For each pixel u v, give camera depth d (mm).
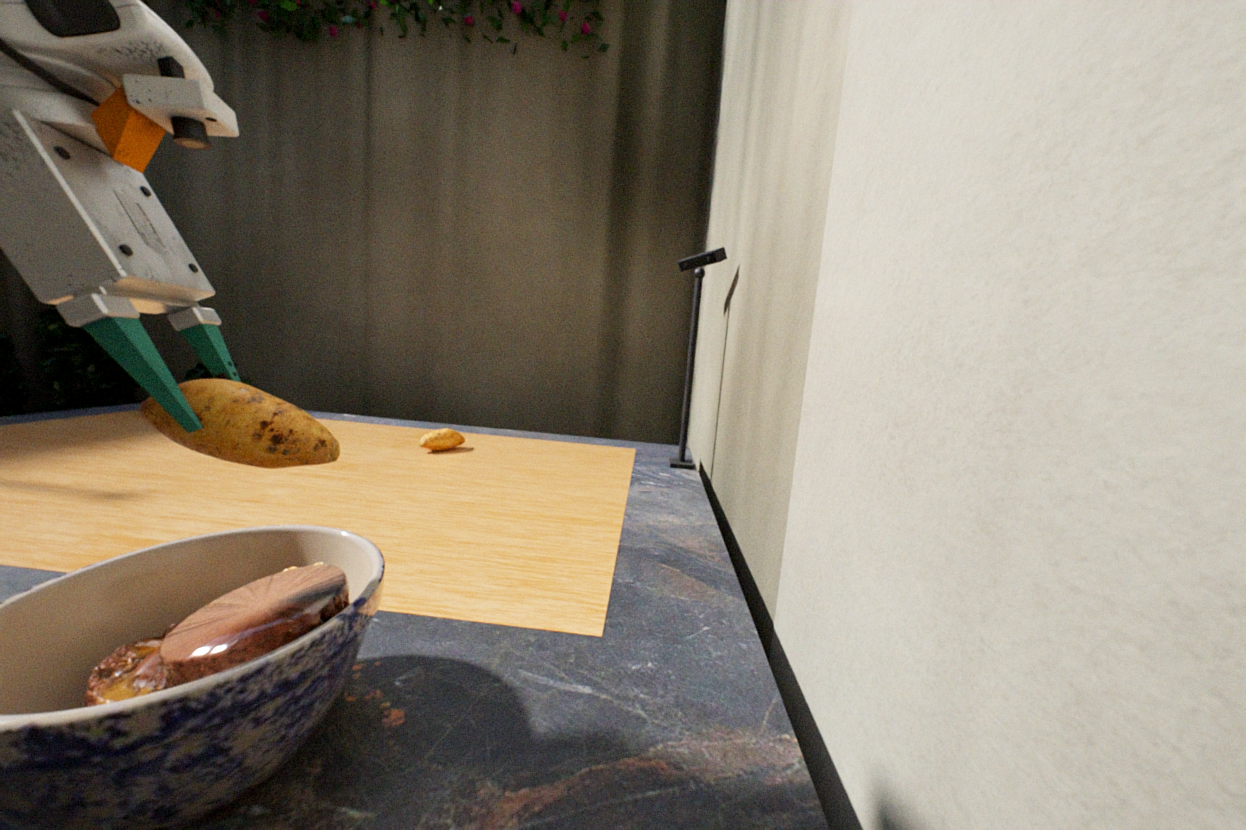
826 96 512
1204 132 145
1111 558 162
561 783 280
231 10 1782
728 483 878
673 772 293
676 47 1716
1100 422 170
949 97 279
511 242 1835
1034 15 218
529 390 1901
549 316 1861
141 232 252
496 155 1799
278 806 253
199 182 1880
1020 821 189
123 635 301
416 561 534
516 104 1773
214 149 1861
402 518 653
